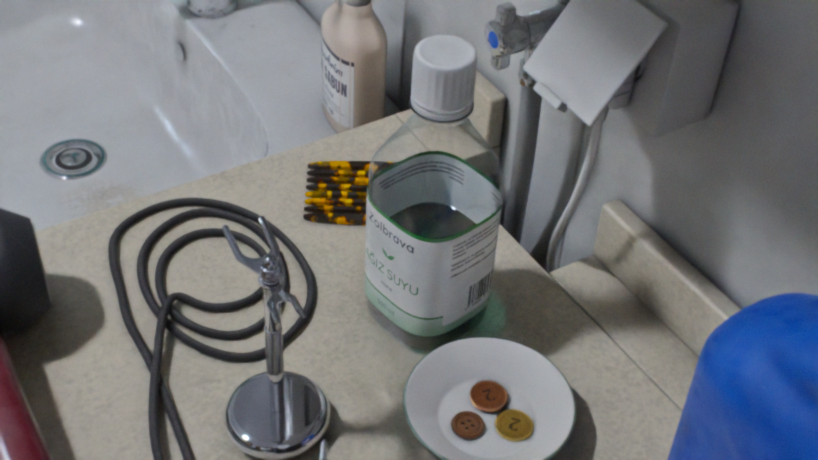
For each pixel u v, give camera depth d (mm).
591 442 744
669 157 784
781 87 677
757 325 532
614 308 832
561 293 841
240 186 912
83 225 872
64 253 849
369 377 775
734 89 710
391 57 1090
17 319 752
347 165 929
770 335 521
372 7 1090
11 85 1323
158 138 1263
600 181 862
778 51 670
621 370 790
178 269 842
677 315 804
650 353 802
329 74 1031
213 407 751
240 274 841
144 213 878
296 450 715
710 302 771
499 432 734
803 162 682
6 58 1352
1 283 735
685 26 664
